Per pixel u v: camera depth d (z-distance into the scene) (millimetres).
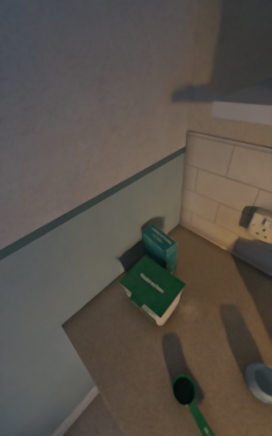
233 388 438
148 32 354
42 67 268
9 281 385
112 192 476
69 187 384
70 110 320
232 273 651
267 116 228
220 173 571
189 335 525
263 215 511
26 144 297
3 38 230
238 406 416
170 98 471
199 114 530
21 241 364
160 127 492
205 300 592
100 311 596
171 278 525
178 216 821
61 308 541
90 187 421
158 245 570
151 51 376
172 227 829
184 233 808
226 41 401
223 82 446
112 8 296
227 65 423
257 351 485
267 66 376
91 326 565
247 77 408
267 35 353
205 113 516
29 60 255
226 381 448
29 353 531
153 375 468
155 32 364
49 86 284
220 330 527
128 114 405
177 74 451
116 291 641
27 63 255
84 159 380
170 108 487
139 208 590
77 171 381
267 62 373
